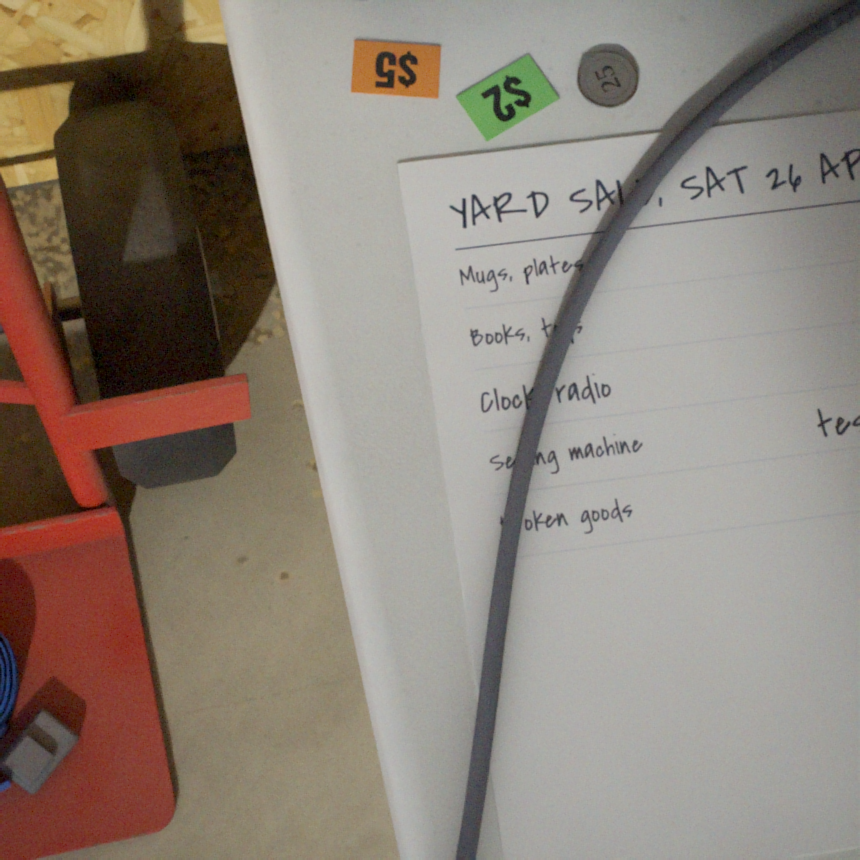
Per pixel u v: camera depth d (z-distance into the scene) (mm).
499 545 813
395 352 838
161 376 1370
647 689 807
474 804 786
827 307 850
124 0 1377
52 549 1554
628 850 791
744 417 837
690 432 834
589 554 819
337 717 1539
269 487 1581
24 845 1499
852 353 846
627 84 870
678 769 800
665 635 813
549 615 813
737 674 810
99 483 1454
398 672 805
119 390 1371
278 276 867
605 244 844
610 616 814
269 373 1603
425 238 849
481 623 810
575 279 848
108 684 1531
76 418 1285
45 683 1529
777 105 873
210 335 1375
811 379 842
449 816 792
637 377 839
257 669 1545
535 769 797
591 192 858
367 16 874
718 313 847
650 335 844
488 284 846
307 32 871
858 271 855
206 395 1297
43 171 1604
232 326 1611
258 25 871
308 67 867
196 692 1539
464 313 842
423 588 814
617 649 810
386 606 811
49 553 1553
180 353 1366
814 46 881
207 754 1528
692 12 882
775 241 856
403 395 833
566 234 853
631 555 820
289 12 873
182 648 1546
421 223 851
